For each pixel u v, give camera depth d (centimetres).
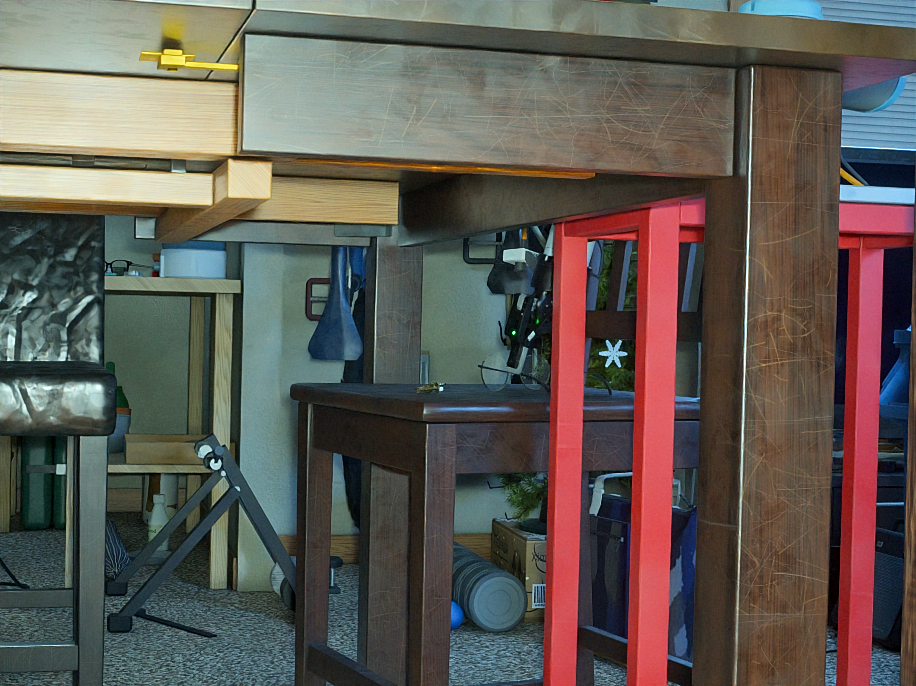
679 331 204.5
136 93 114.2
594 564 321.8
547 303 205.2
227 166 116.3
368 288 222.6
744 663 103.0
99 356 247.2
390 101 97.7
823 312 103.9
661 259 145.4
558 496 173.1
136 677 298.3
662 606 146.1
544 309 205.0
